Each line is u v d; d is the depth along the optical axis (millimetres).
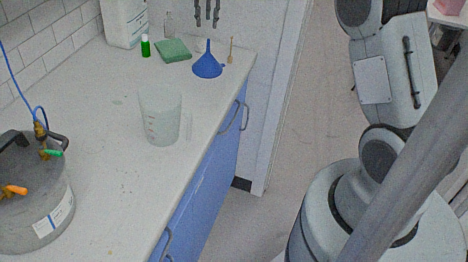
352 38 642
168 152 1041
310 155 2374
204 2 1423
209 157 1279
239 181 2071
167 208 909
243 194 2098
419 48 604
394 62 587
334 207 783
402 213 441
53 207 764
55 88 1188
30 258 785
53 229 793
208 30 1499
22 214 706
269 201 2082
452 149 362
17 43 1082
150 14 1536
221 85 1290
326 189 818
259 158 1887
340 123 2633
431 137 366
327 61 3213
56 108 1122
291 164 2301
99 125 1089
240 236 1904
